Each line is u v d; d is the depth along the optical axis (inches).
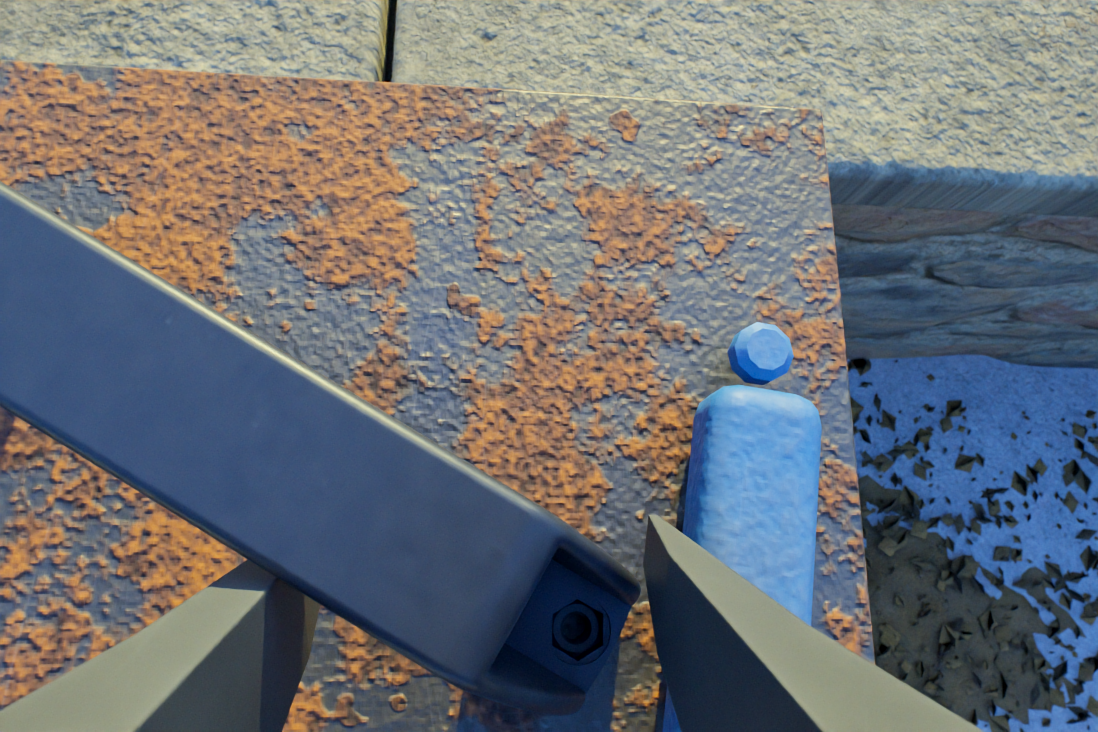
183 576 5.31
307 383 3.89
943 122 16.56
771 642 3.37
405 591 3.68
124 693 2.85
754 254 6.38
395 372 5.83
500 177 6.33
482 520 3.80
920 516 34.30
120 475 3.70
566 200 6.33
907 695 3.01
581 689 4.92
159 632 3.28
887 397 35.61
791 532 5.02
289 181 6.14
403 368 5.84
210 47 15.27
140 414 3.77
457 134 6.39
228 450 3.77
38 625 5.15
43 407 3.73
